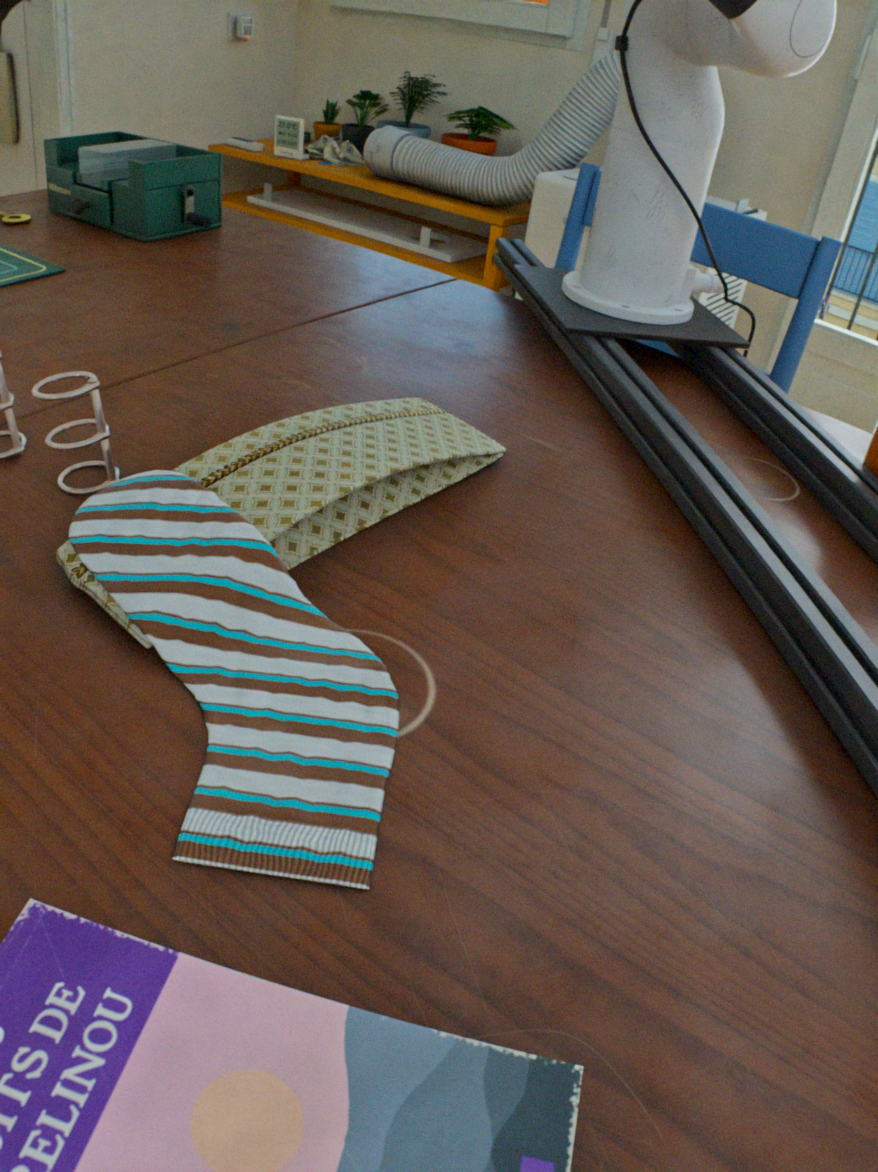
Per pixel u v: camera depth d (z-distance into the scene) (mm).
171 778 321
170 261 832
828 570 502
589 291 745
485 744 357
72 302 715
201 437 539
